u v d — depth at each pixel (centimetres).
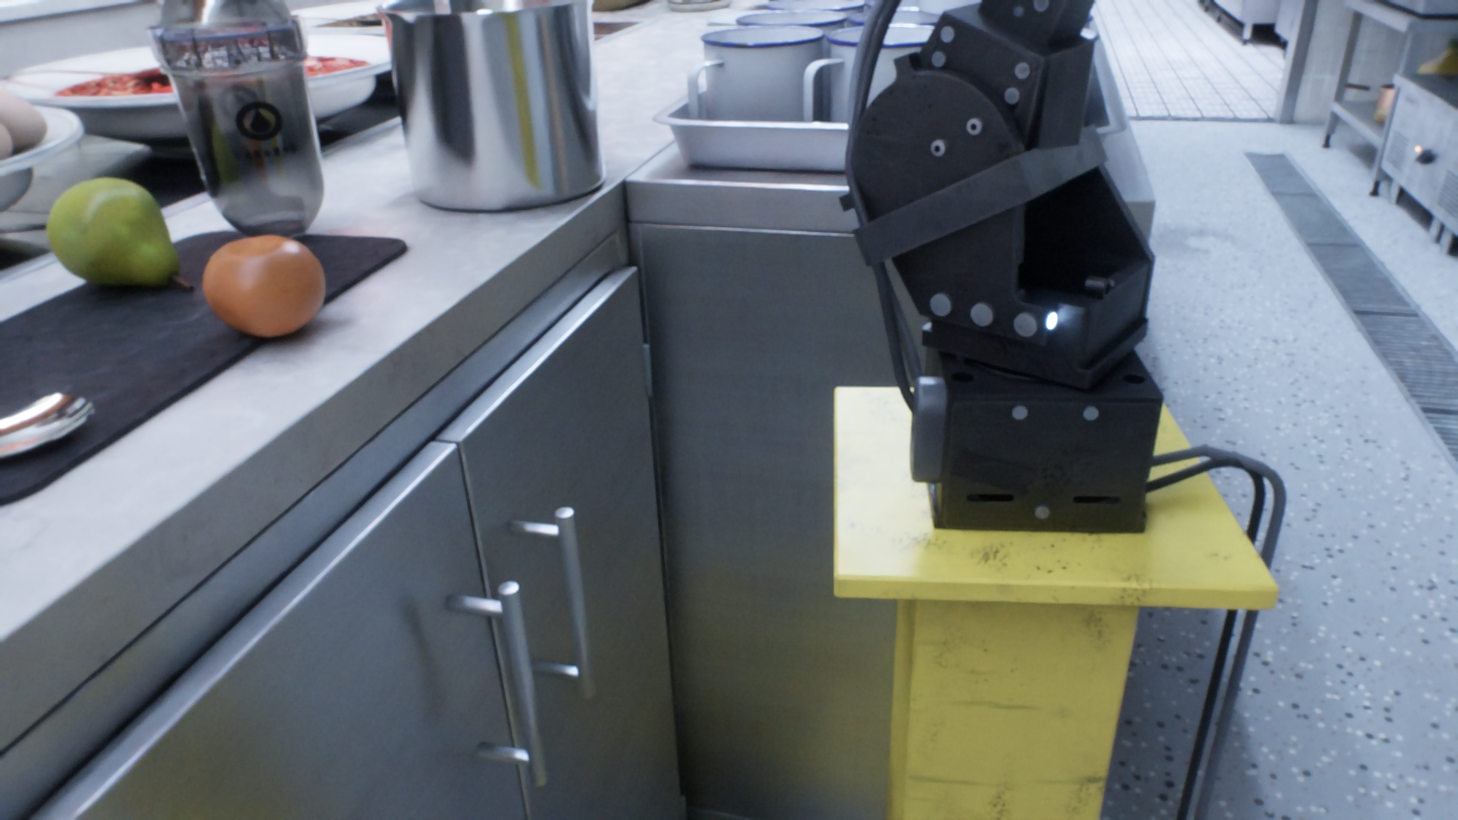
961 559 42.4
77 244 62.7
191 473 45.7
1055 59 38.0
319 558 51.2
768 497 100.0
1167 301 293.4
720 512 102.4
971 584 41.3
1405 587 175.5
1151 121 498.1
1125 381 42.7
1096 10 884.9
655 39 166.4
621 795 97.7
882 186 42.5
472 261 70.3
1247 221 355.6
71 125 80.6
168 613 43.4
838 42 85.9
